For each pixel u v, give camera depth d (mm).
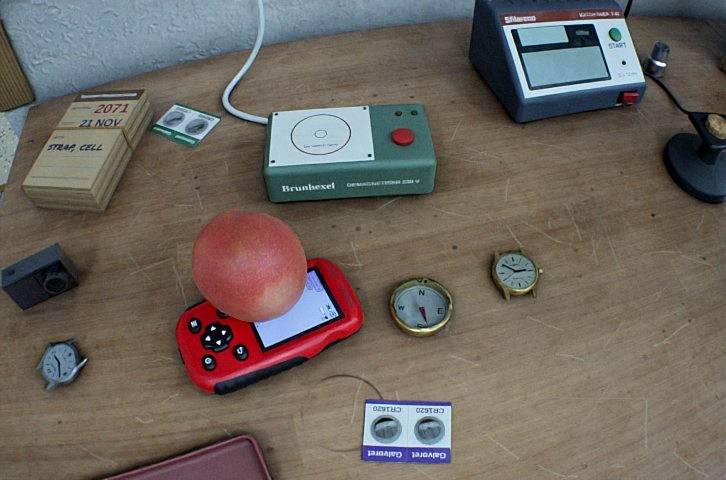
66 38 536
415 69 582
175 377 371
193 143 517
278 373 364
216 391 350
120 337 391
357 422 351
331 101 550
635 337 379
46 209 474
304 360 368
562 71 500
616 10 515
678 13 708
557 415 346
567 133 518
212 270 326
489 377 368
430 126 524
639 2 682
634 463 317
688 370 357
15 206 478
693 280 407
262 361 357
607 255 427
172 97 567
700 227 442
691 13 711
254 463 329
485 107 542
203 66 601
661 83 573
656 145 510
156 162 505
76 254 440
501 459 330
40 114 570
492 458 331
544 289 410
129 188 486
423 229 448
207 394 364
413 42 617
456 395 361
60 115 564
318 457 336
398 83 567
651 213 454
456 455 334
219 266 324
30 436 334
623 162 494
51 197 457
